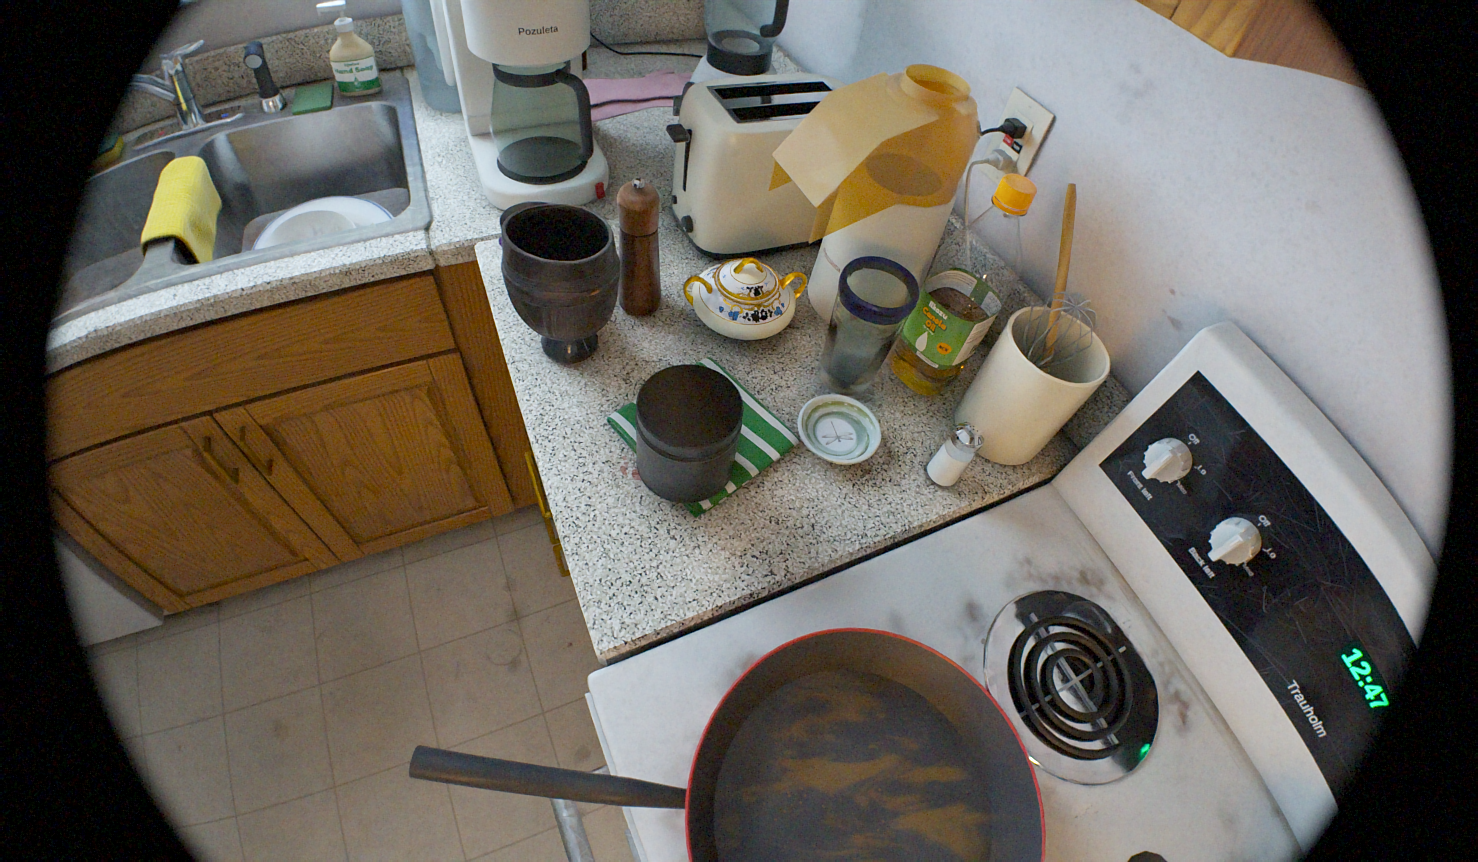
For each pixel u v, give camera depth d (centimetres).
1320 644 46.2
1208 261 55.2
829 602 58.9
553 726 128.4
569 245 69.2
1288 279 48.7
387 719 123.8
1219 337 51.3
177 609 116.0
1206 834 49.0
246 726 117.2
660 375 57.7
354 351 90.6
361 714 123.4
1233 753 53.8
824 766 48.6
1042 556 65.0
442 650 134.3
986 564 63.6
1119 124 59.3
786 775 47.9
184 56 90.3
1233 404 50.5
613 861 114.6
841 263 74.0
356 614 135.9
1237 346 50.9
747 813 45.8
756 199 79.5
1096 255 66.6
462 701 128.6
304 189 107.3
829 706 51.6
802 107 79.6
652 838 45.2
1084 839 48.3
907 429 72.5
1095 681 56.4
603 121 105.9
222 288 72.0
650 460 56.9
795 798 46.9
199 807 104.8
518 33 68.3
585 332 66.0
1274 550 49.2
